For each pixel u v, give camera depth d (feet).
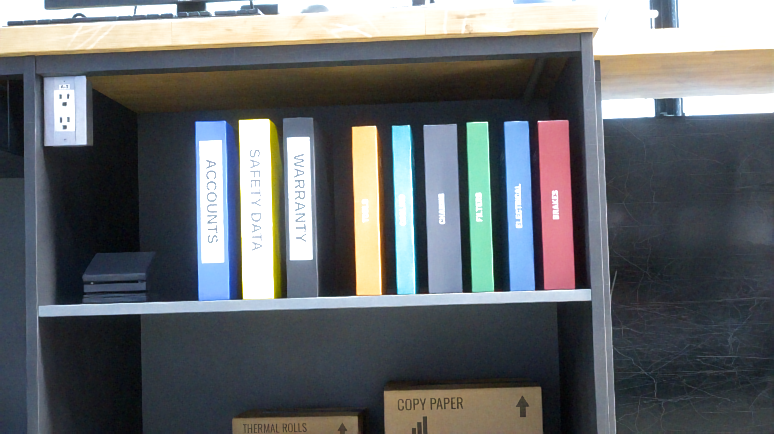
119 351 7.631
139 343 8.124
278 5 7.683
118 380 7.585
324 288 6.450
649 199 8.032
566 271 6.123
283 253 6.601
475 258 6.114
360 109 8.192
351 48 6.159
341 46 6.163
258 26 6.113
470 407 7.184
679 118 8.056
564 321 7.495
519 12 6.044
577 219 6.529
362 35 6.080
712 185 8.016
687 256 7.994
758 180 8.001
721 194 8.008
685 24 12.630
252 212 6.201
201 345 8.148
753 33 6.692
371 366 8.075
